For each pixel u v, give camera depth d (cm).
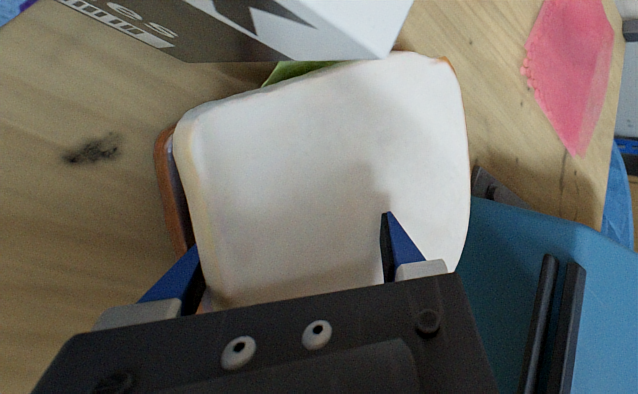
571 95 46.7
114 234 13.3
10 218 11.5
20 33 12.0
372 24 8.1
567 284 19.1
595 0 52.5
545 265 19.8
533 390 17.3
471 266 22.8
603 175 53.0
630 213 83.3
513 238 22.7
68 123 12.7
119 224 13.4
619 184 83.3
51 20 12.6
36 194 12.0
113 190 13.4
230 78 16.7
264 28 8.8
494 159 32.2
